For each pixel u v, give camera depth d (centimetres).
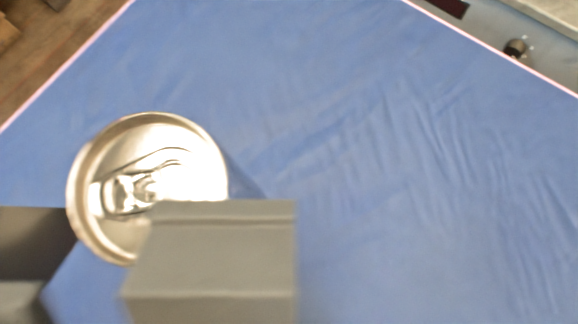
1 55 146.8
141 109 46.7
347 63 47.1
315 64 47.3
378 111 45.1
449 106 44.8
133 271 5.7
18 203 44.1
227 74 47.5
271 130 45.1
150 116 15.2
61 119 46.9
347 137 44.4
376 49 47.4
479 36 68.1
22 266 12.4
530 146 43.0
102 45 49.6
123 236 14.7
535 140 43.1
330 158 43.7
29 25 150.1
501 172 42.3
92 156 15.3
